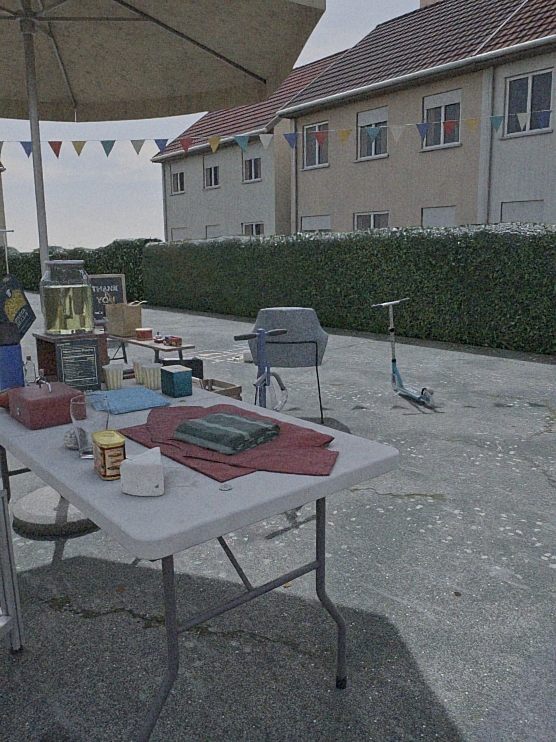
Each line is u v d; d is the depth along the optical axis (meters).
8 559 1.732
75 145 5.870
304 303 9.737
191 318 11.008
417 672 1.700
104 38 2.876
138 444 1.482
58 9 2.686
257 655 1.785
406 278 8.112
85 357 1.983
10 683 1.667
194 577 2.226
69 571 2.272
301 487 1.203
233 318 10.914
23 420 1.650
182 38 2.820
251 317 11.040
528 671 1.691
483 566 2.271
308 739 1.466
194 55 2.978
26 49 2.372
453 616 1.961
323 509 1.475
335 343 7.822
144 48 2.937
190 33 2.770
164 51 2.954
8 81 3.183
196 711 1.563
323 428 1.598
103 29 2.806
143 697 1.615
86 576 2.236
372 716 1.538
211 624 1.939
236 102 3.248
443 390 5.140
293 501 1.190
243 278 10.931
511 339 7.078
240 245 10.867
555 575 2.194
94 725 1.515
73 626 1.931
